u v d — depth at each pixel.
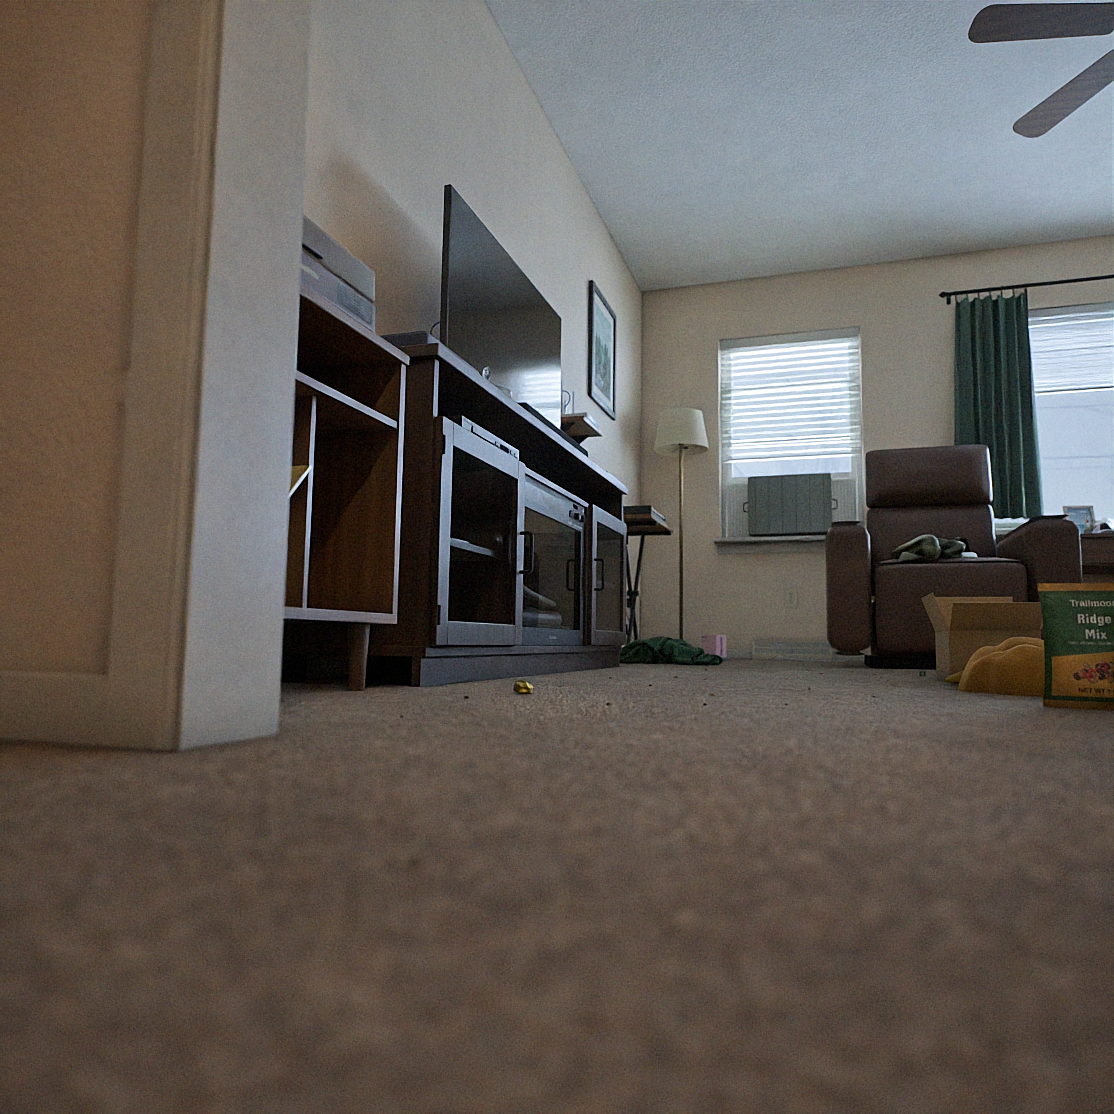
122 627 0.686
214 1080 0.175
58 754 0.645
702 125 3.732
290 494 1.274
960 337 4.793
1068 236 4.689
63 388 0.756
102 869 0.331
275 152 0.804
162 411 0.697
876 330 5.004
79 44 0.796
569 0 3.015
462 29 2.819
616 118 3.691
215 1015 0.205
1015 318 4.662
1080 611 1.311
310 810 0.450
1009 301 4.731
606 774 0.587
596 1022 0.204
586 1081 0.177
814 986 0.228
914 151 3.905
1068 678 1.299
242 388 0.752
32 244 0.787
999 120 3.666
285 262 0.815
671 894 0.309
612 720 0.990
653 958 0.246
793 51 3.258
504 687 1.651
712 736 0.836
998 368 4.704
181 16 0.737
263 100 0.788
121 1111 0.163
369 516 1.554
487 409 2.063
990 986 0.229
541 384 2.893
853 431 5.070
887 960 0.247
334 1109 0.165
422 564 1.652
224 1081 0.175
